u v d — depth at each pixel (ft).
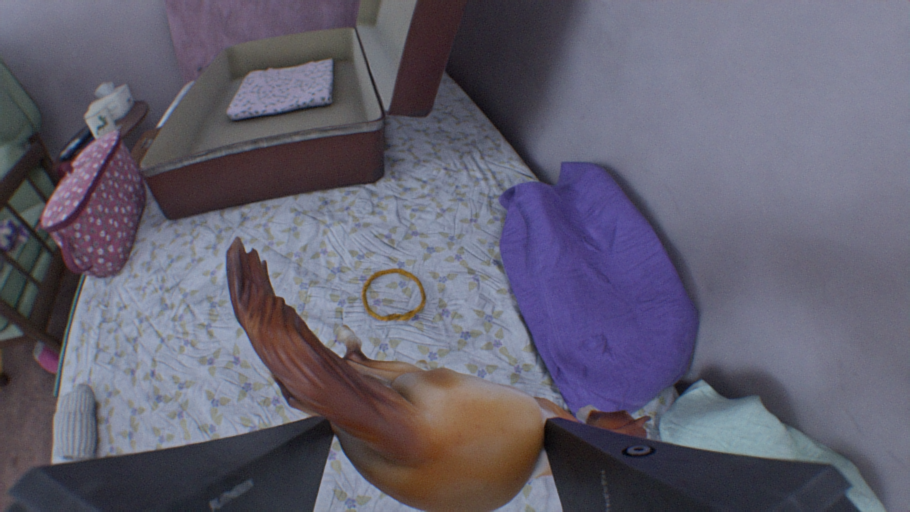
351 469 0.846
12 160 1.147
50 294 1.543
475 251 1.475
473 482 0.249
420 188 1.704
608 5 1.179
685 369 1.144
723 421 0.728
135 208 1.185
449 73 3.147
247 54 2.296
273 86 2.184
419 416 0.255
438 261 1.412
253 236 1.350
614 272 1.271
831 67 0.421
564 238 1.286
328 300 1.221
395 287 1.302
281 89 2.160
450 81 2.693
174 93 2.606
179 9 1.821
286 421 0.902
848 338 0.499
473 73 2.665
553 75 1.737
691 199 1.115
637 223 1.243
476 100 2.740
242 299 0.299
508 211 1.424
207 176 1.229
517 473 0.274
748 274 0.903
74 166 0.837
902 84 0.246
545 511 0.821
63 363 0.736
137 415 0.732
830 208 0.549
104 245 0.917
